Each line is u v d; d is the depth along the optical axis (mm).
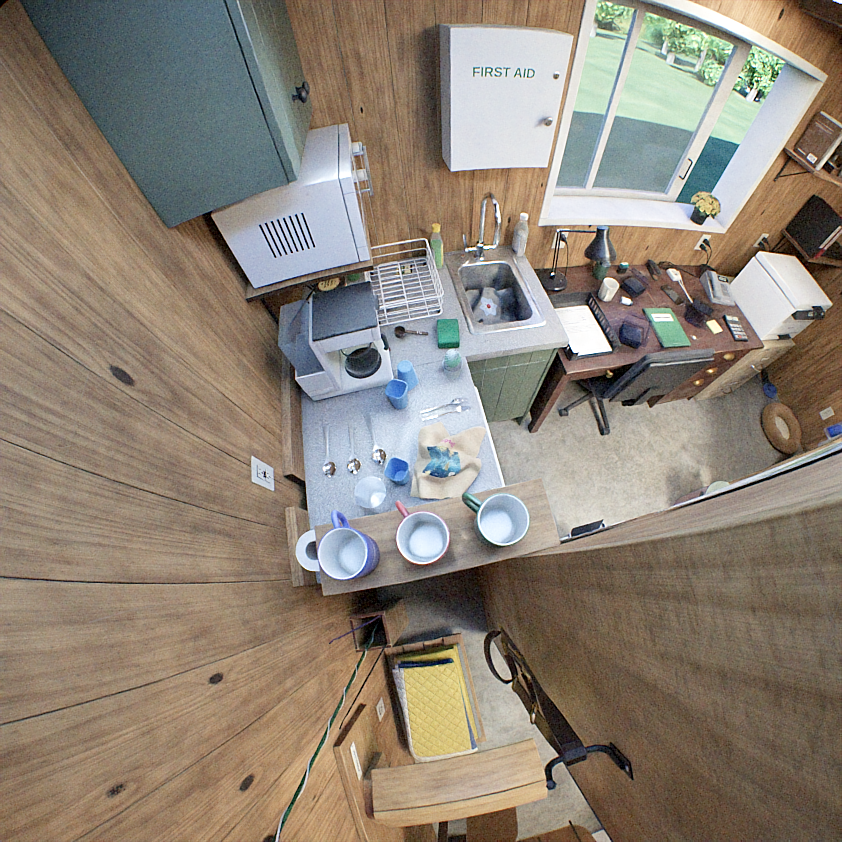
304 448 1039
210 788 300
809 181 969
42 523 217
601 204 1327
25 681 145
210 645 440
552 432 2035
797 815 58
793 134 754
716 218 1358
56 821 100
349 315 834
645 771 187
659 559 168
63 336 263
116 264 348
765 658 93
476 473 985
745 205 1182
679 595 152
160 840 184
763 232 1355
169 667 338
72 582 238
